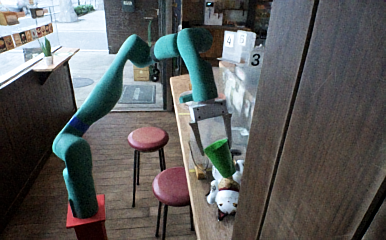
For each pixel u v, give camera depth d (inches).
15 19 77.95
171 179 56.93
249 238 12.95
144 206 80.63
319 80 7.03
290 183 8.76
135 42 34.52
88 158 32.78
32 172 86.67
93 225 36.89
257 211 11.79
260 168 11.28
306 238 7.82
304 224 7.94
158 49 31.03
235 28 253.71
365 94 5.42
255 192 11.96
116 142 113.57
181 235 71.69
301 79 7.92
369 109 5.33
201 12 261.81
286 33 8.72
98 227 37.39
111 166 97.99
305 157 7.82
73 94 132.80
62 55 105.93
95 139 114.95
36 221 72.51
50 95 104.41
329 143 6.69
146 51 35.67
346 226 6.06
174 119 137.38
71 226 34.66
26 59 131.81
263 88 10.73
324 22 6.69
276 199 9.85
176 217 77.34
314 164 7.37
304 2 7.55
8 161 72.38
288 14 8.53
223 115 29.77
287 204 9.00
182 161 103.14
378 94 5.08
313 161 7.41
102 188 86.92
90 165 33.54
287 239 9.03
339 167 6.32
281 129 9.27
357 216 5.71
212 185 35.01
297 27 8.02
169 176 57.79
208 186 38.93
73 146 30.31
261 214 11.33
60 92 115.82
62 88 118.37
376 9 5.06
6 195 70.91
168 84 137.78
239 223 14.54
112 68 33.80
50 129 103.73
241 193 14.02
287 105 8.80
